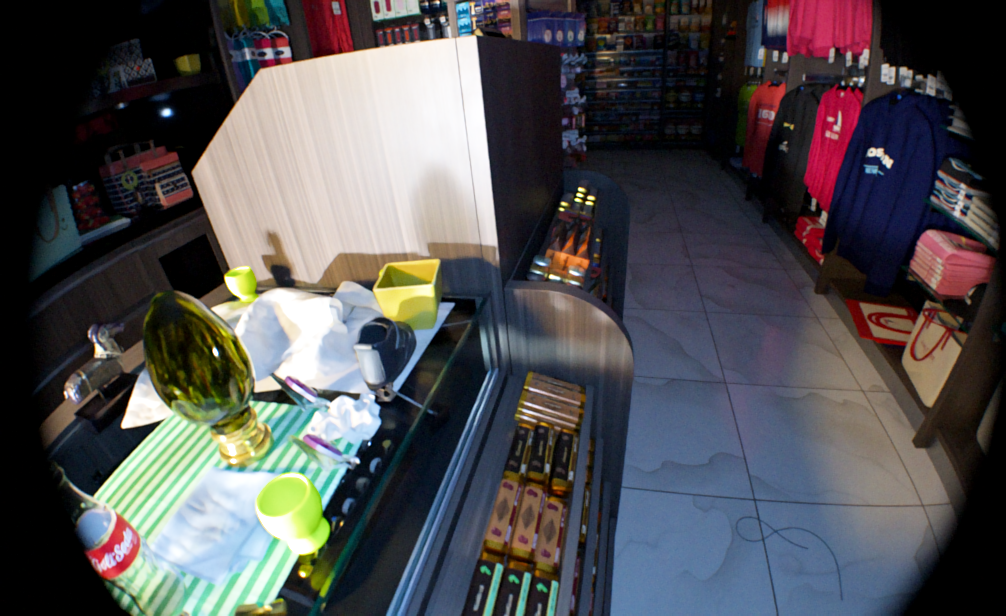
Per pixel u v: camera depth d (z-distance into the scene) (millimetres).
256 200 768
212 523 379
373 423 488
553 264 886
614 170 5251
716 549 1241
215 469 430
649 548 1270
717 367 1967
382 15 2711
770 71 3335
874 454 1452
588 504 770
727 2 4470
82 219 1352
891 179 1652
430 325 645
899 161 1595
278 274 855
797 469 1449
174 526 370
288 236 797
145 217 1508
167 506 400
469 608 472
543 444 692
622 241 1555
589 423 749
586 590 639
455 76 583
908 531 1170
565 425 742
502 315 789
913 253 1727
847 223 1933
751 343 2099
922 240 1503
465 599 489
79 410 500
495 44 635
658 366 2008
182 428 501
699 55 5498
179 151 1991
